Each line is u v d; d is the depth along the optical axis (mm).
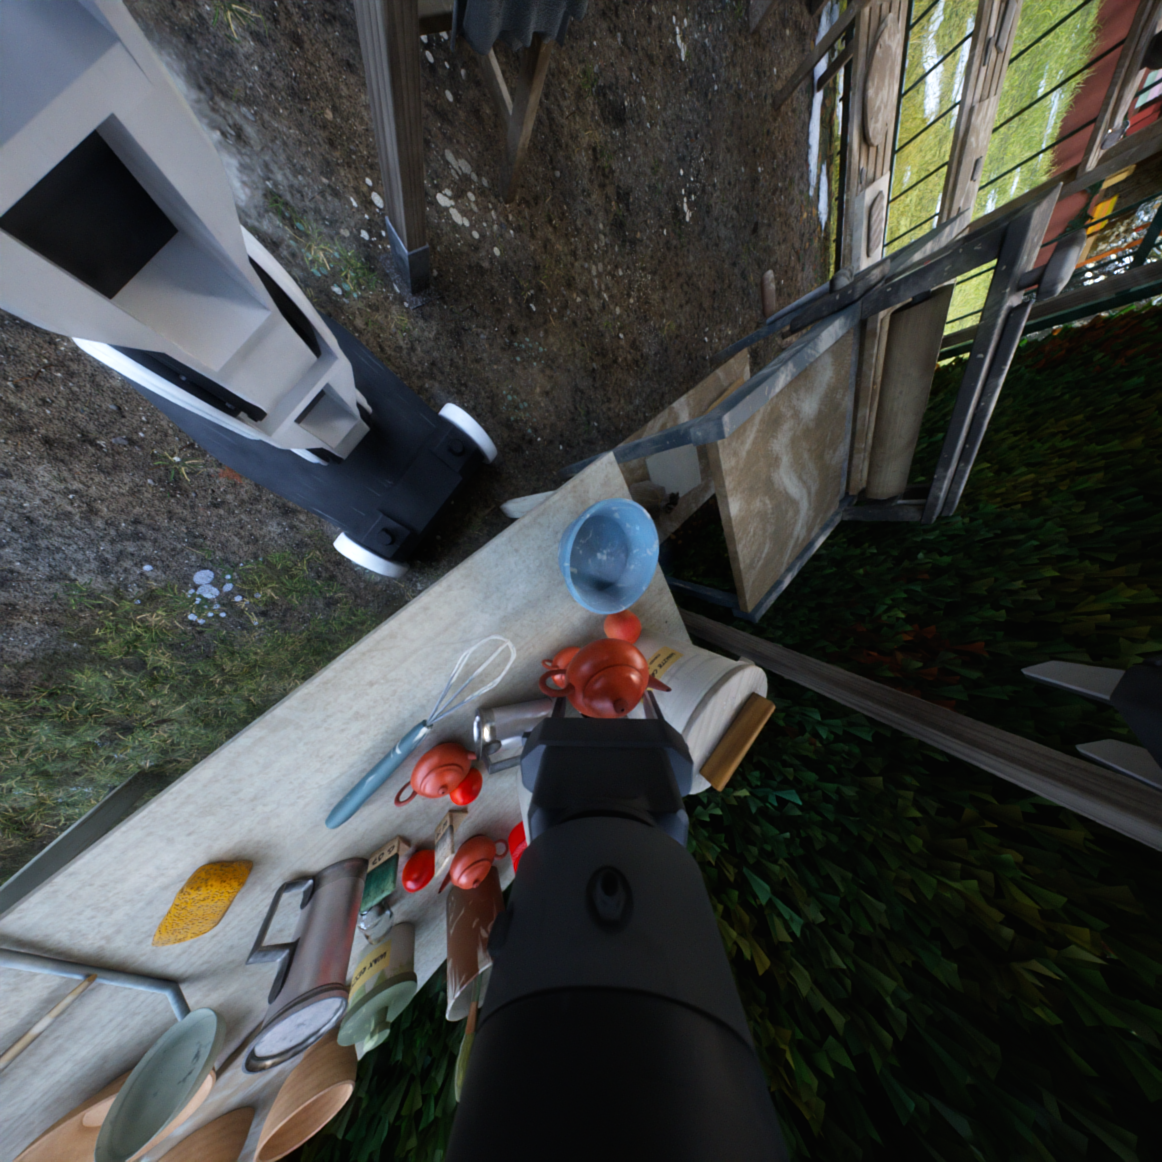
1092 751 186
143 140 135
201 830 307
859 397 751
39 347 526
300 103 596
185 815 296
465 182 763
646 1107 51
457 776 405
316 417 502
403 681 377
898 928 460
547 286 940
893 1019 421
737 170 1190
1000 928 419
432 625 376
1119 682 148
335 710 343
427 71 673
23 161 117
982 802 526
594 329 1065
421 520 789
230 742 304
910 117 1687
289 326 282
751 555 694
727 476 546
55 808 701
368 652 344
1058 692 555
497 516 1077
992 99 1006
